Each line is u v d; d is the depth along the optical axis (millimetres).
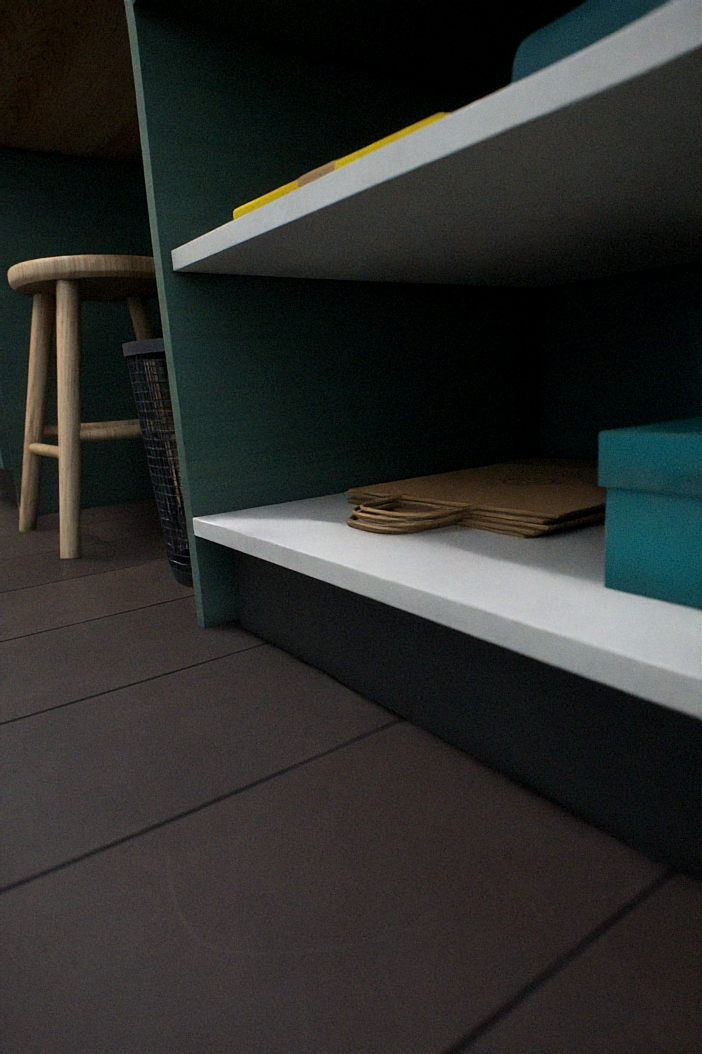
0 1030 268
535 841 355
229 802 404
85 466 1478
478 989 271
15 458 1396
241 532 589
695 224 548
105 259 1021
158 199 611
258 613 657
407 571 439
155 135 602
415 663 468
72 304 1038
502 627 352
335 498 738
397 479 819
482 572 428
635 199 455
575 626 330
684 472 334
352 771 427
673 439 335
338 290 734
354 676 535
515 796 394
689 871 324
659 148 348
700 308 754
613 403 859
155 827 385
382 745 455
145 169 614
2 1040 264
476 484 664
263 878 340
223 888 335
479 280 804
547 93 290
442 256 629
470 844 356
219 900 327
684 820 321
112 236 1446
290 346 709
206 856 358
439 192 411
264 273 665
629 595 371
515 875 332
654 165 378
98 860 360
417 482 698
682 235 593
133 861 357
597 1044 247
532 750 393
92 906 327
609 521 375
